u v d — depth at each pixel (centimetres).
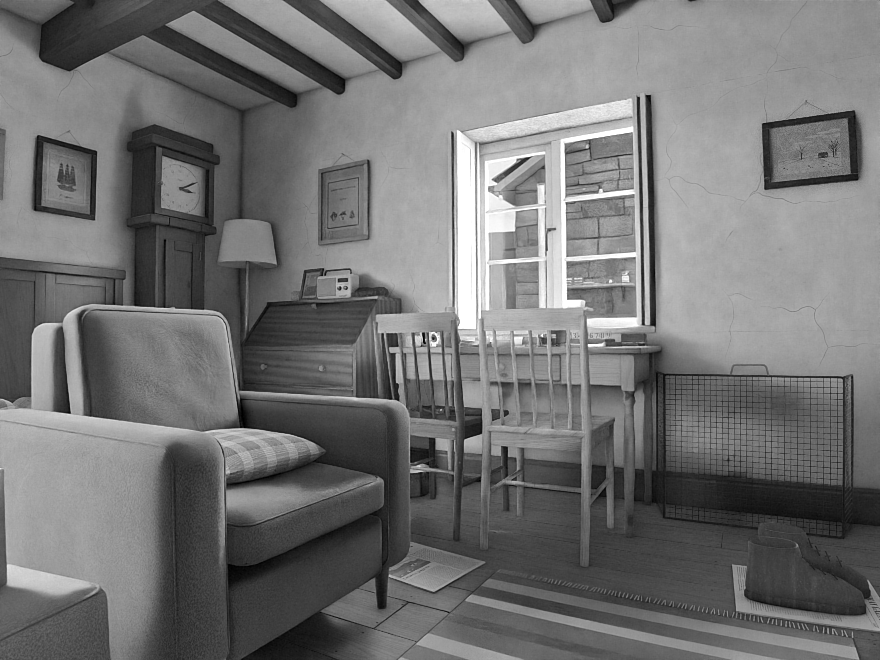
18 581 91.2
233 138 392.4
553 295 313.7
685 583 170.9
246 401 176.7
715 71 249.3
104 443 103.2
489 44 304.6
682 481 252.8
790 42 234.0
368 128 343.6
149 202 313.4
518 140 322.3
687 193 255.0
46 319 278.2
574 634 140.8
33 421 119.7
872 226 219.3
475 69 308.8
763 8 239.2
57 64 283.5
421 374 258.9
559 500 265.9
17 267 264.5
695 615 148.8
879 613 144.4
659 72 261.2
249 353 328.8
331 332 305.9
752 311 241.3
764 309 238.9
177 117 352.7
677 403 256.1
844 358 224.1
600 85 274.9
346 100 352.5
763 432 238.4
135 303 324.9
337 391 296.1
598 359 219.7
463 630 143.7
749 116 242.3
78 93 296.9
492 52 303.7
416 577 177.7
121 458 99.1
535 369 232.0
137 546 96.0
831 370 226.4
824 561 158.7
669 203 258.8
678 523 228.6
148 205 313.8
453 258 310.4
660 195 260.7
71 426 112.1
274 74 344.3
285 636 141.5
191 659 94.4
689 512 243.1
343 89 351.8
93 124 304.7
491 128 307.7
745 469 241.6
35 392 139.5
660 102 260.9
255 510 112.5
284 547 113.3
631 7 267.8
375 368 305.8
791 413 233.0
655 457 260.2
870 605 149.3
